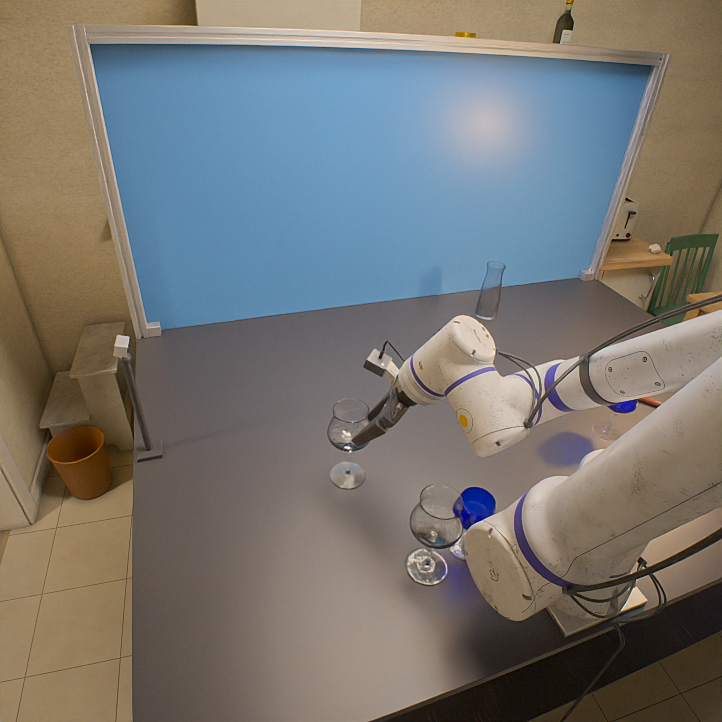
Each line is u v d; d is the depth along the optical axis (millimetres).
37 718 1467
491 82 1589
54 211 2077
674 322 2785
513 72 1594
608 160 1911
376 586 985
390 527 1100
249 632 897
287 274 1737
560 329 1834
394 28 2037
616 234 2467
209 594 952
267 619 919
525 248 2021
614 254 2358
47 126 1896
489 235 1926
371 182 1649
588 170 1907
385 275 1873
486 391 827
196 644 874
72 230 2140
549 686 1425
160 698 798
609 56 1635
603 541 611
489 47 1494
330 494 1166
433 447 1308
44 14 1698
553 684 1430
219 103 1371
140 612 914
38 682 1550
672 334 635
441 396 930
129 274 1524
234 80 1351
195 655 858
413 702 816
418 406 1440
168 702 794
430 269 1925
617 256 2340
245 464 1227
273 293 1760
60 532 2009
